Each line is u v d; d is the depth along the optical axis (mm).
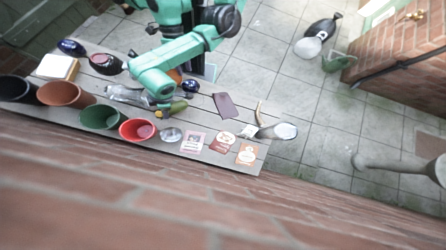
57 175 179
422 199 1594
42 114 520
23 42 1042
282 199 376
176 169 380
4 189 129
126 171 263
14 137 275
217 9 351
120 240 109
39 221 106
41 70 515
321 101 1671
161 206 176
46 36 1155
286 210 295
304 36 1828
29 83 448
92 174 214
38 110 521
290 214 278
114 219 130
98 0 1366
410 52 1202
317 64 1798
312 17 1987
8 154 202
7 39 968
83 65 586
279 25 1842
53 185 156
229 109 647
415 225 560
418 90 1584
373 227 359
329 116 1640
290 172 1401
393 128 1767
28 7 998
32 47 1113
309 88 1686
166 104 432
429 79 1409
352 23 2108
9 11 933
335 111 1673
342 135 1610
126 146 507
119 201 164
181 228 143
